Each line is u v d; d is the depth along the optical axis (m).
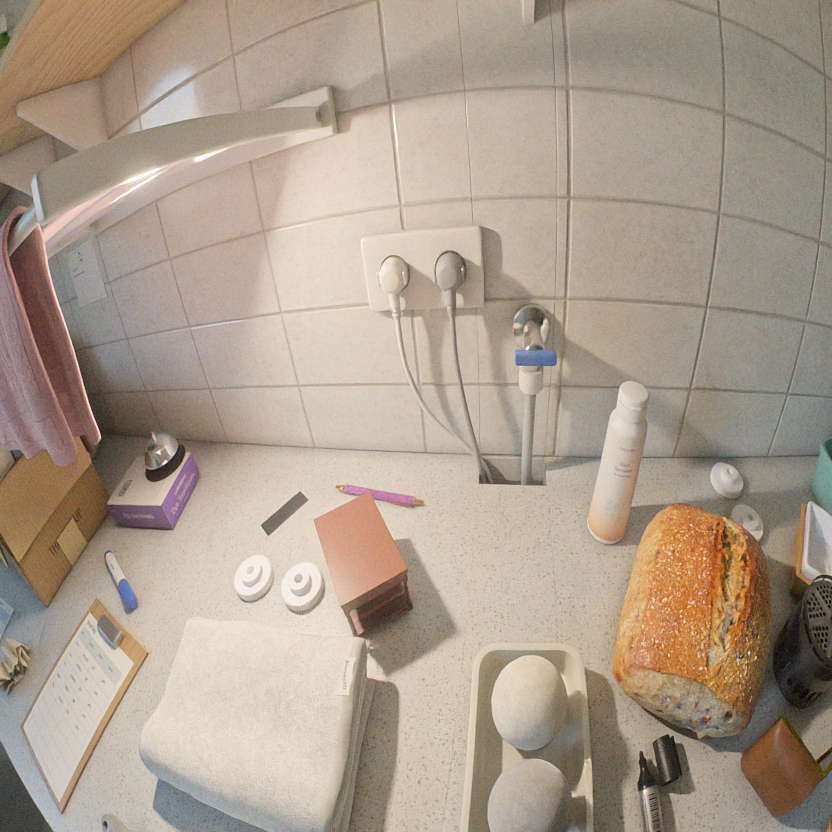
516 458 0.559
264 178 0.431
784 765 0.143
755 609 0.227
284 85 0.370
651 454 0.504
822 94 0.190
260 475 0.602
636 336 0.431
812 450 0.419
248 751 0.259
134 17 0.277
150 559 0.488
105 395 0.714
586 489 0.490
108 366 0.664
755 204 0.307
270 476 0.597
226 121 0.226
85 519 0.514
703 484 0.451
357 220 0.439
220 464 0.636
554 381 0.487
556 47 0.302
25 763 0.216
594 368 0.465
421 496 0.527
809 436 0.411
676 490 0.456
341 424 0.597
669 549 0.304
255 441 0.660
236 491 0.580
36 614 0.399
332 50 0.344
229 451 0.661
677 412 0.463
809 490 0.382
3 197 0.481
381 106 0.369
